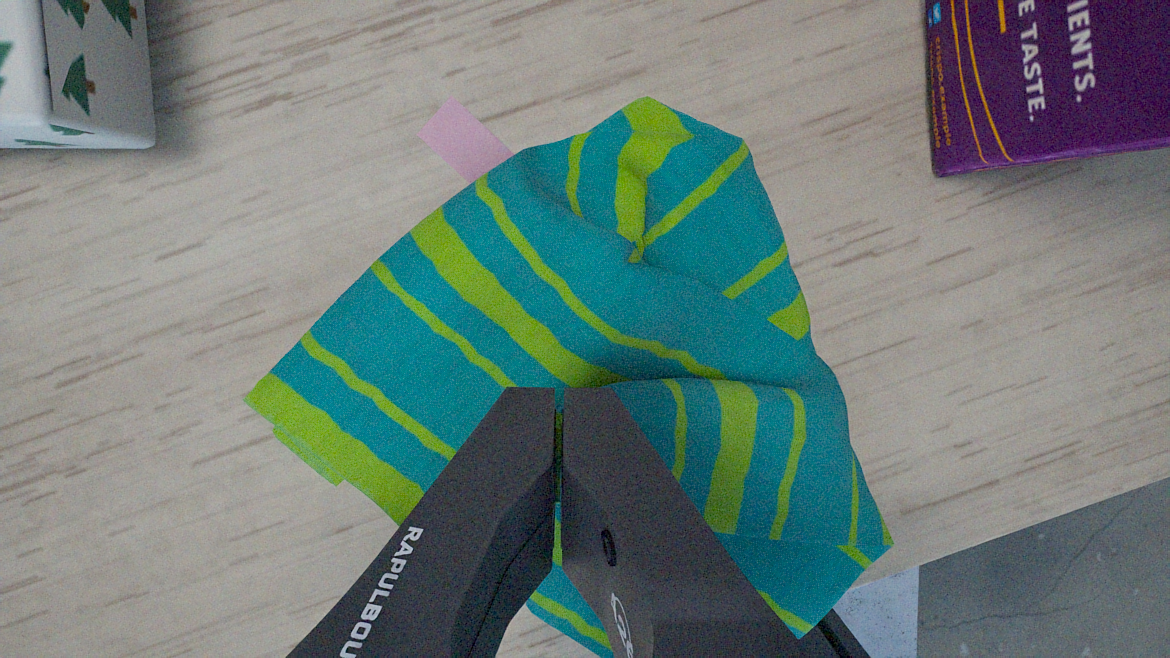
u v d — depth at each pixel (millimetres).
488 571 107
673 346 215
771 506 197
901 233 229
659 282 195
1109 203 231
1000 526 244
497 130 217
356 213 218
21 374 219
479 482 116
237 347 221
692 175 208
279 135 214
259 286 219
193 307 219
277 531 229
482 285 205
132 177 213
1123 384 239
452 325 216
